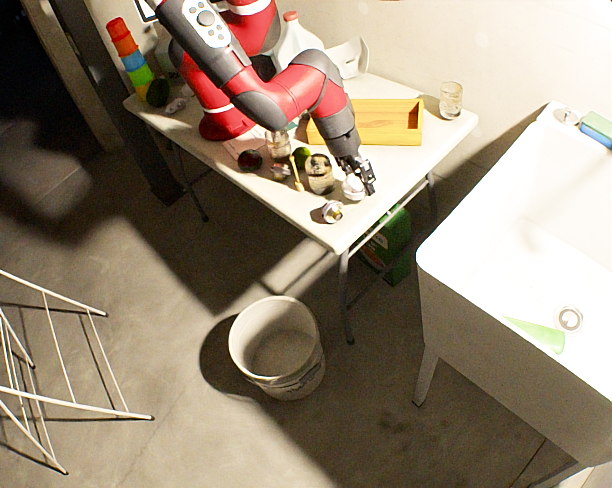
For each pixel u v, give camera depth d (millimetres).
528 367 631
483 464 1202
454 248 824
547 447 1168
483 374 799
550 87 883
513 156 834
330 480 1291
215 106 1210
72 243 2288
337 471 1305
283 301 1464
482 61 998
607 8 600
